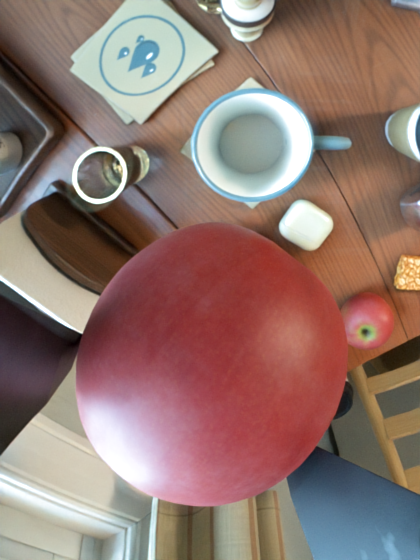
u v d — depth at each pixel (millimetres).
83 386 51
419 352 1180
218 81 153
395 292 366
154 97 146
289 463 68
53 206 176
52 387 52
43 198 166
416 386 1204
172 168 210
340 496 78
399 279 338
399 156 230
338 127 204
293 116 144
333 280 342
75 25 72
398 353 1243
